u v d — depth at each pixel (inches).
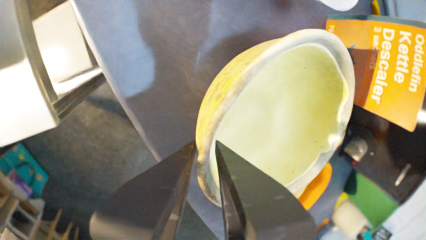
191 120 5.96
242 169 2.58
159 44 4.94
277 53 2.27
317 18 5.40
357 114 6.21
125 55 4.88
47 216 53.07
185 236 69.40
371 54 3.44
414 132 2.39
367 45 3.57
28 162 38.70
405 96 2.07
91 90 18.52
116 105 41.74
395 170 3.36
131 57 4.93
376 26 3.01
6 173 31.98
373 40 3.26
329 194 12.23
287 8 5.10
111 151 45.94
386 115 2.81
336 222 15.80
